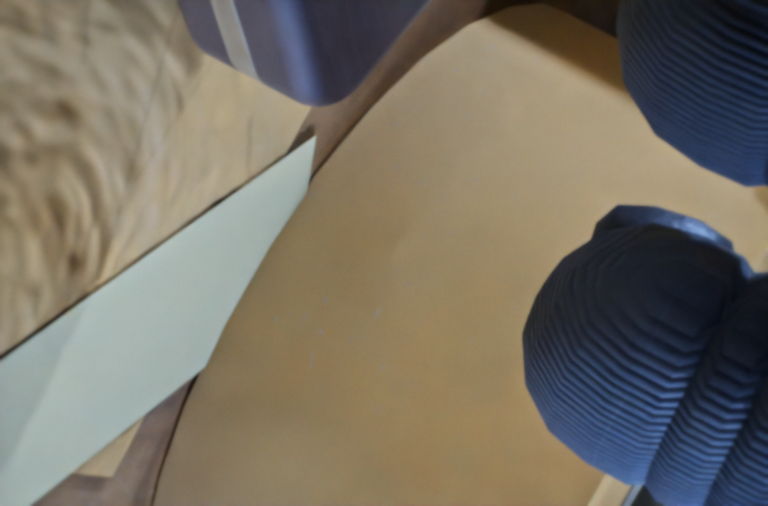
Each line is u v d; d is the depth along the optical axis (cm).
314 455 22.0
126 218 19.6
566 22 25.5
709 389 10.2
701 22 9.4
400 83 23.4
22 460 20.0
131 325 20.6
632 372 10.3
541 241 22.0
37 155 17.7
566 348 10.4
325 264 22.3
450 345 21.6
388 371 21.8
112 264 19.8
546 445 21.1
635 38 9.7
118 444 21.7
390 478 21.6
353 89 17.6
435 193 22.4
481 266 21.9
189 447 22.8
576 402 10.5
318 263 22.3
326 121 22.4
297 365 22.1
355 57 17.3
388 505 21.6
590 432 10.5
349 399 21.9
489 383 21.4
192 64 19.2
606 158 22.7
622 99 23.6
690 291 10.4
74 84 17.6
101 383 20.7
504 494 21.1
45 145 17.7
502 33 24.4
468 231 22.1
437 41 23.9
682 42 9.4
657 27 9.5
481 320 21.7
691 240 10.7
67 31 17.1
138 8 17.9
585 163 22.6
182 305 21.4
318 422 22.0
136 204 19.6
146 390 21.6
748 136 9.4
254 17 16.5
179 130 19.6
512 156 22.7
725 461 10.2
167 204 20.1
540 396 10.7
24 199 17.8
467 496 21.3
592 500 20.8
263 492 22.3
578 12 27.4
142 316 20.7
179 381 22.2
